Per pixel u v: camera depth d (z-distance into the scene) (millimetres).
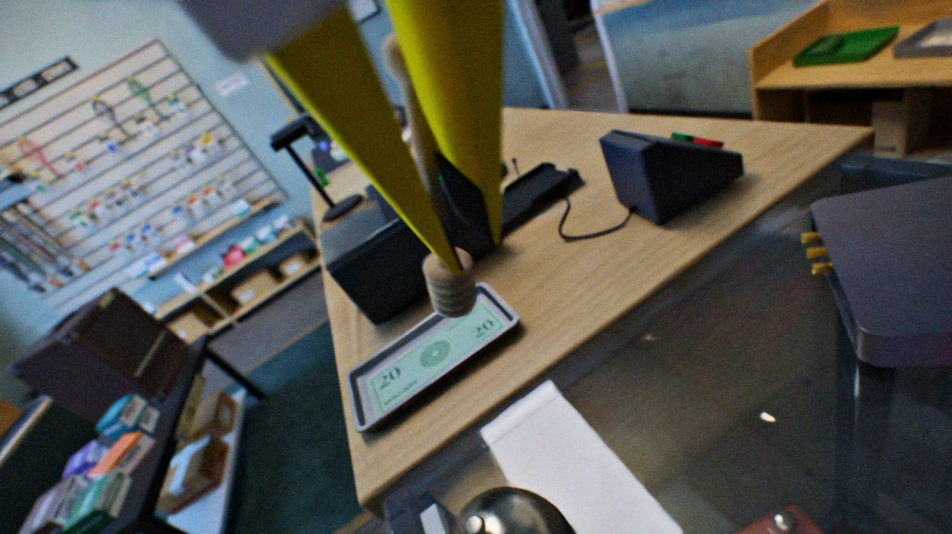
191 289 3323
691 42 2304
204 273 3510
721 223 414
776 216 414
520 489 260
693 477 557
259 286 3480
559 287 450
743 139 511
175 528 1358
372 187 939
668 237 433
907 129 1472
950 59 1246
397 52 102
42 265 3057
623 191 482
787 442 630
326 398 2135
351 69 67
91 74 2771
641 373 427
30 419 2579
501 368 396
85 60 2752
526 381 371
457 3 71
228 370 2244
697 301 417
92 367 1619
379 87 73
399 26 91
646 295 387
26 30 2601
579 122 812
